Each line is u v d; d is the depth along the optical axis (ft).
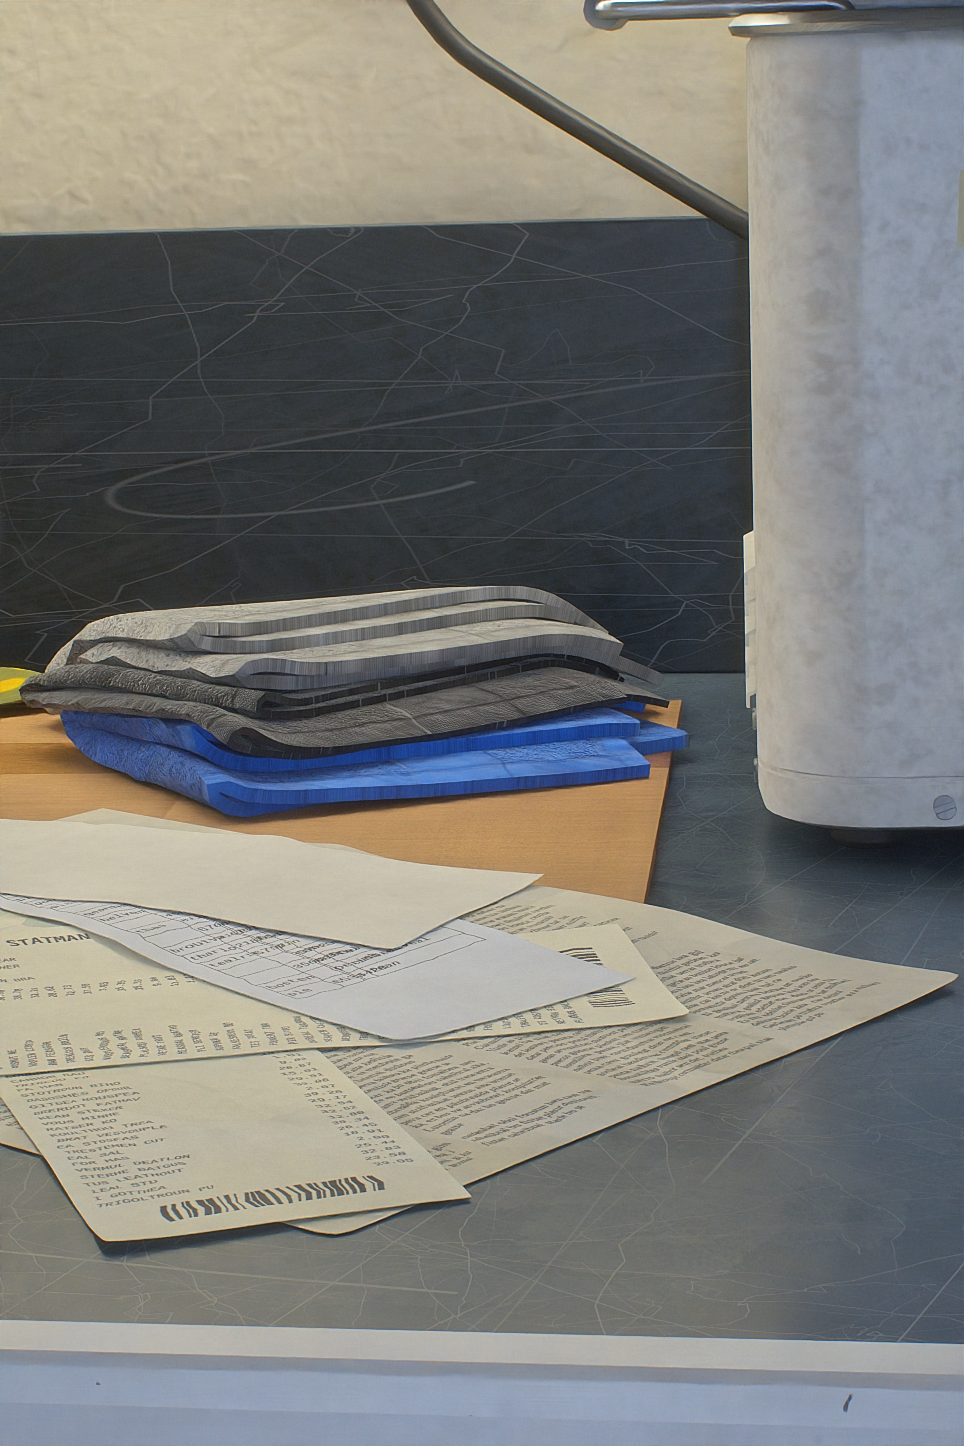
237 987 2.529
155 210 3.836
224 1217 2.038
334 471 3.801
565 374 3.741
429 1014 2.450
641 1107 2.231
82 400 3.827
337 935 2.633
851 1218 2.013
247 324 3.782
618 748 3.215
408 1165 2.123
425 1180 2.094
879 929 2.668
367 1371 1.814
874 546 2.820
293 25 3.771
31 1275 1.961
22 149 3.845
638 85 3.729
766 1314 1.864
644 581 3.774
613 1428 1.785
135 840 2.967
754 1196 2.057
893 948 2.611
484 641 3.333
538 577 3.791
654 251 3.699
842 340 2.792
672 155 3.739
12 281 3.812
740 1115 2.214
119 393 3.819
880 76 2.743
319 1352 1.830
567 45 3.731
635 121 3.737
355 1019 2.440
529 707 3.253
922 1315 1.855
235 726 3.067
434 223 3.754
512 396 3.754
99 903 2.742
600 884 2.785
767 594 2.894
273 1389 1.815
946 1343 1.814
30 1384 1.835
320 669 3.230
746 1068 2.309
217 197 3.823
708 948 2.598
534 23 3.732
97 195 3.843
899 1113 2.207
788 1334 1.834
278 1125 2.212
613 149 3.645
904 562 2.821
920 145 2.752
